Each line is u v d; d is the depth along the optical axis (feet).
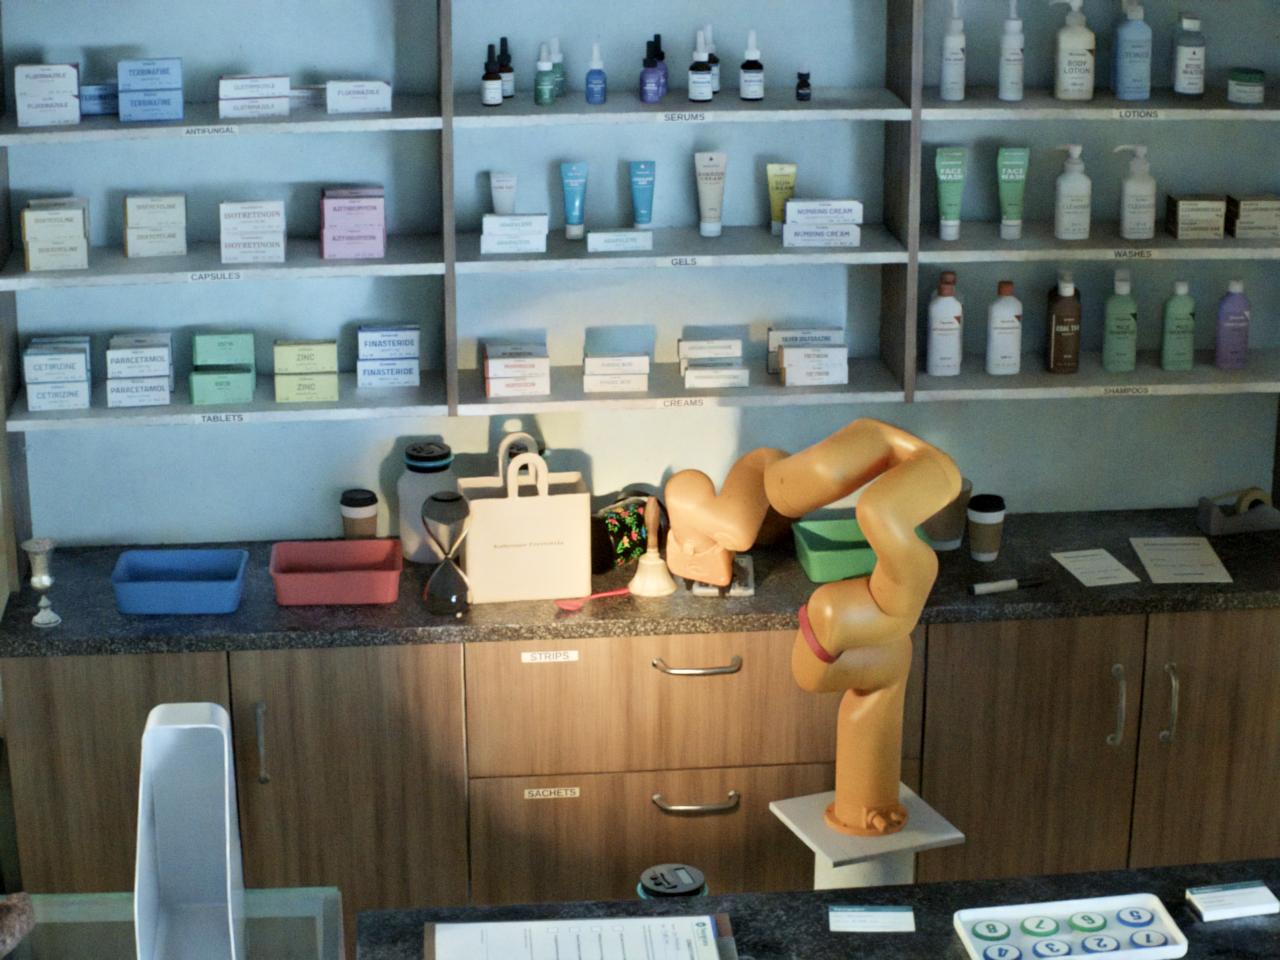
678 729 14.153
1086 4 14.509
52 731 13.775
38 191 14.215
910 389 14.386
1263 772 14.644
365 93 13.763
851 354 15.031
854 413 15.148
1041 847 14.634
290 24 14.078
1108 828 14.644
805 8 14.355
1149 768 14.549
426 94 14.287
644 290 14.779
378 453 14.919
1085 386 14.497
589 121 13.718
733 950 8.851
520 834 14.256
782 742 14.245
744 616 13.913
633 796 14.254
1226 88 14.721
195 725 9.369
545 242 14.097
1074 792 14.544
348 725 13.942
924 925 9.094
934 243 14.327
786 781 14.324
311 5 14.057
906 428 15.211
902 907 9.214
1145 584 14.326
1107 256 14.258
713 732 14.181
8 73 13.983
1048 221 14.879
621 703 14.069
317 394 14.202
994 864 14.636
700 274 14.784
